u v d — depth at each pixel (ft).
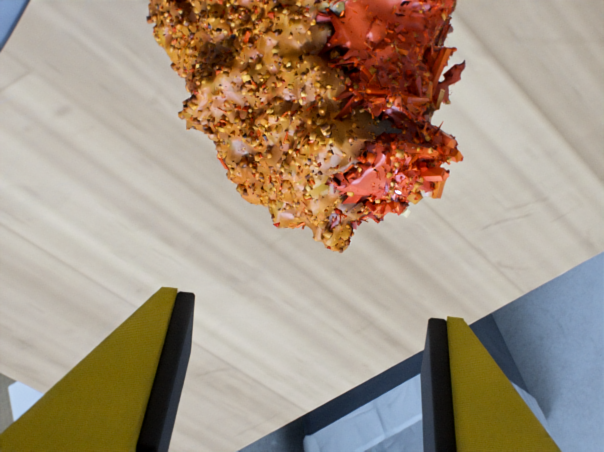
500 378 0.523
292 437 6.024
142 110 1.223
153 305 0.550
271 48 0.901
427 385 0.540
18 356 1.443
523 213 1.470
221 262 1.409
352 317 1.536
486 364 0.532
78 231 1.322
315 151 0.881
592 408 6.069
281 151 0.905
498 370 0.528
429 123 0.892
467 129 1.347
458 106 1.319
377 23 0.894
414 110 0.890
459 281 1.534
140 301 1.424
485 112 1.335
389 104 0.879
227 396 1.593
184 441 1.642
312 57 0.891
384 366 1.626
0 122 1.193
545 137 1.385
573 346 6.218
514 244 1.507
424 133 0.887
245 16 0.916
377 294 1.515
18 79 1.162
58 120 1.208
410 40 0.903
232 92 0.917
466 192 1.420
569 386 6.157
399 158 0.878
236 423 1.640
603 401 6.058
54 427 0.462
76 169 1.259
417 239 1.459
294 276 1.455
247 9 0.917
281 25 0.896
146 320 0.538
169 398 0.499
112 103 1.209
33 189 1.264
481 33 1.254
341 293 1.498
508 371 5.942
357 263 1.465
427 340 0.559
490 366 0.531
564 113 1.364
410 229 1.443
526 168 1.414
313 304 1.500
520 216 1.472
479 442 0.479
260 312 1.488
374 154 0.874
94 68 1.174
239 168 0.935
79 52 1.156
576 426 6.073
